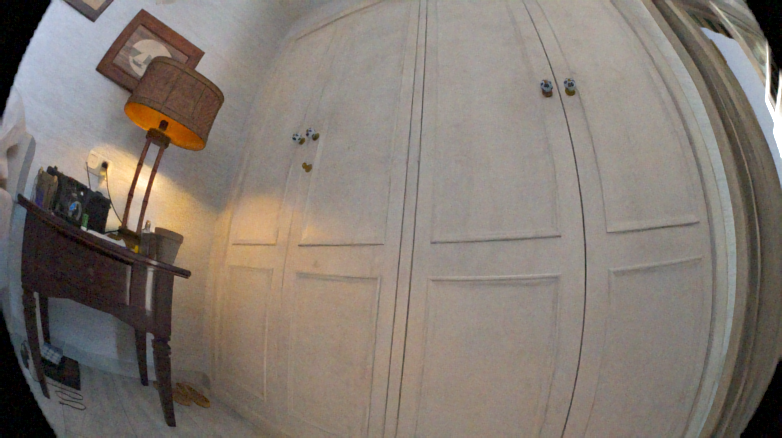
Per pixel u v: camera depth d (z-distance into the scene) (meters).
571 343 0.512
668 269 0.432
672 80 0.490
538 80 0.731
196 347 1.052
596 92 0.635
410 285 0.736
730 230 0.326
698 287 0.364
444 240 0.719
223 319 1.030
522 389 0.525
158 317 0.592
